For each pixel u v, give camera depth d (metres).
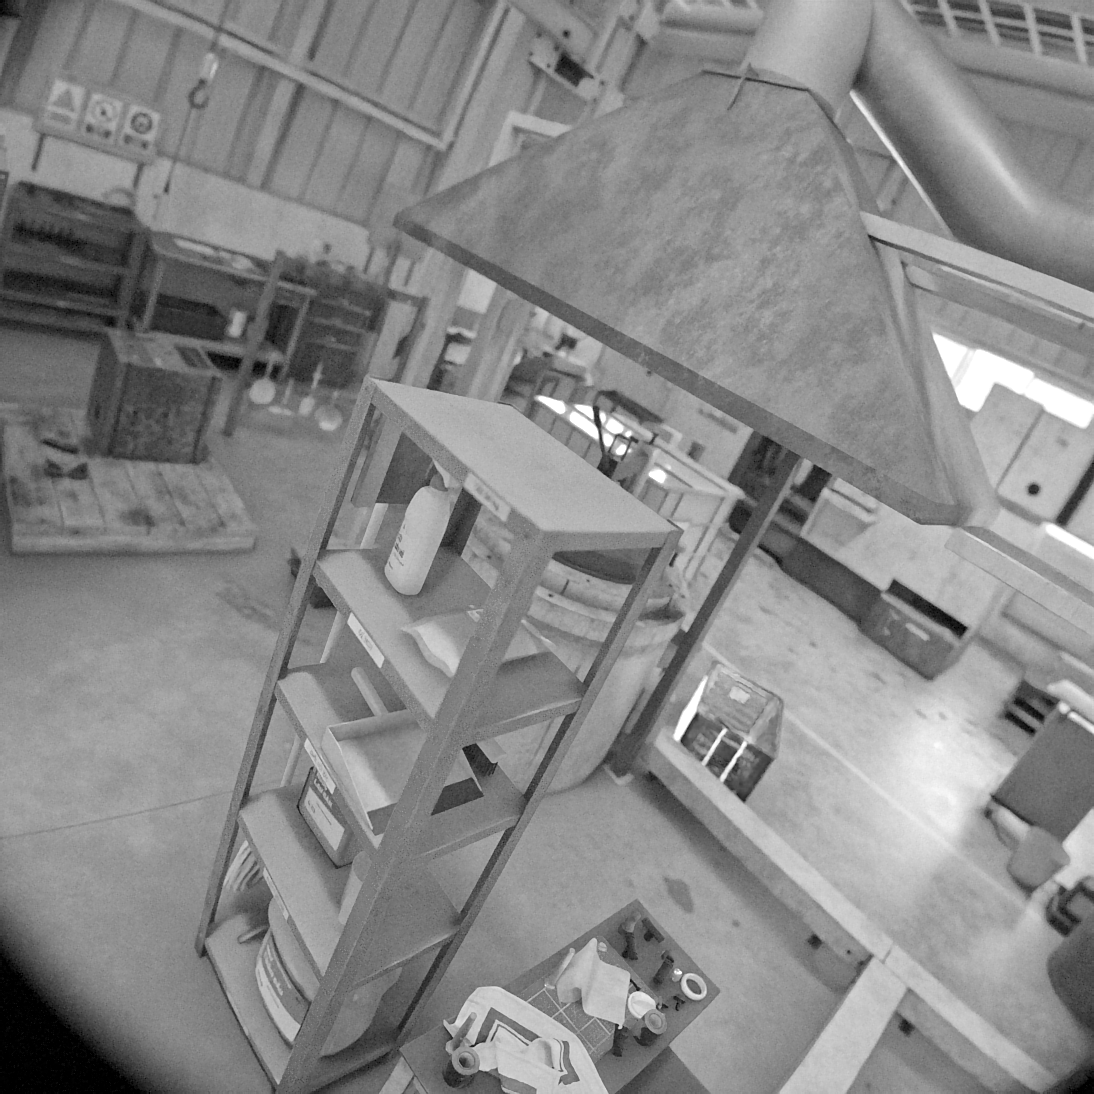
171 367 3.188
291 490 4.028
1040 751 3.829
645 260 2.095
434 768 0.949
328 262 5.967
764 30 2.192
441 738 0.941
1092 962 2.599
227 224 5.212
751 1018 2.069
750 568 6.619
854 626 6.376
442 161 6.295
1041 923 3.156
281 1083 1.253
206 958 1.544
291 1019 1.321
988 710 5.828
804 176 1.926
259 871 1.609
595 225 2.257
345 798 1.103
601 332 2.087
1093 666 7.401
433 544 1.198
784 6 2.131
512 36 5.998
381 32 5.372
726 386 1.798
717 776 3.082
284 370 5.527
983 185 1.968
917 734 4.725
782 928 2.510
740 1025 2.028
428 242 2.702
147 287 5.024
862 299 1.702
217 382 3.360
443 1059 0.993
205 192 4.974
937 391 1.992
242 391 4.198
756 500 7.137
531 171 2.530
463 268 3.189
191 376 3.251
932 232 8.991
